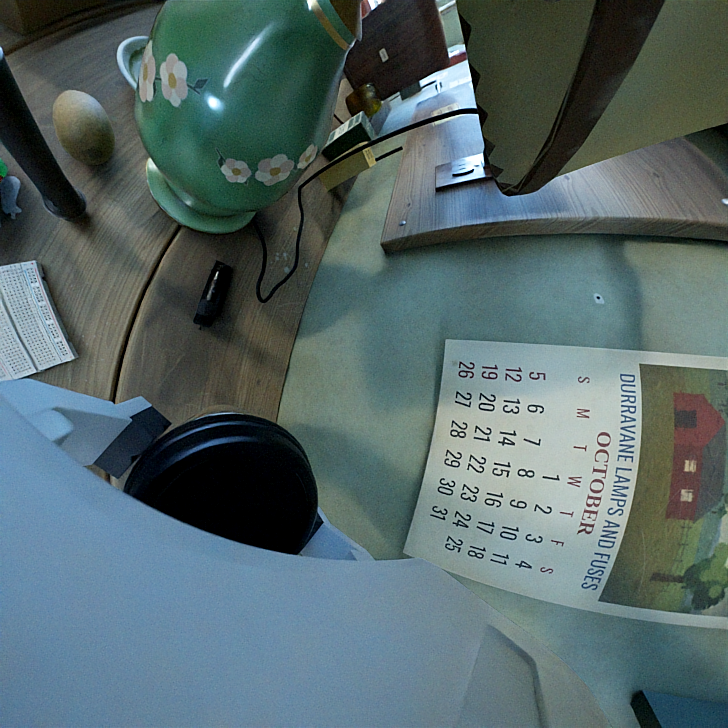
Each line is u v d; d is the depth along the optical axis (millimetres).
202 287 146
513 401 107
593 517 55
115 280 79
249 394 207
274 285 224
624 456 55
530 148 61
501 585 66
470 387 126
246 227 173
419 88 386
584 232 90
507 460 98
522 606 53
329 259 283
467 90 206
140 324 102
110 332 82
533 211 106
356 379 190
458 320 148
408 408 153
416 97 392
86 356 67
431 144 205
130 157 58
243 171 73
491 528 87
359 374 190
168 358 126
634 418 57
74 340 59
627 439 57
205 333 156
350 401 187
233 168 68
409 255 195
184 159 53
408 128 122
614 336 75
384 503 138
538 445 90
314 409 213
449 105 219
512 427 103
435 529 105
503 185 68
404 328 175
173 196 92
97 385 74
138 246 89
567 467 75
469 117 176
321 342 236
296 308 262
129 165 60
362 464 161
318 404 211
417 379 156
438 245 177
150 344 111
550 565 57
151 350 112
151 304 108
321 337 238
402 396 159
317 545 53
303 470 52
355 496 154
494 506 92
